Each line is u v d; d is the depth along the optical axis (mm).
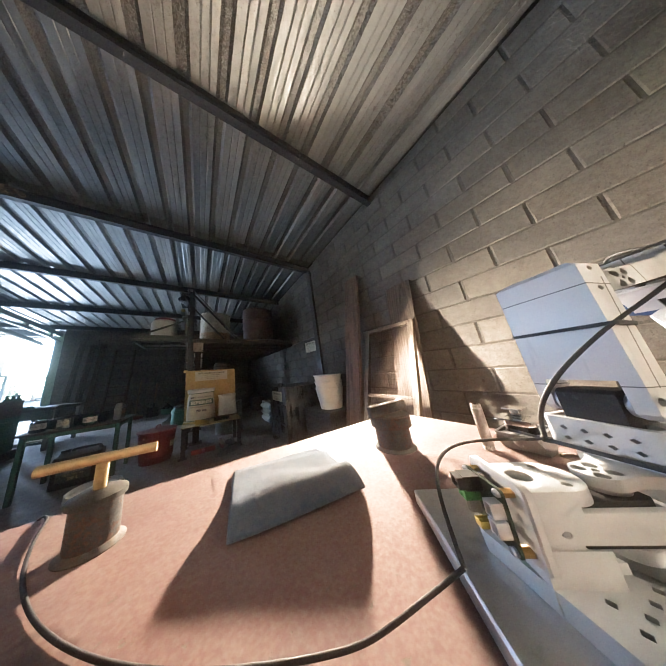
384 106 1375
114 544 174
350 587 124
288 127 1419
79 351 4592
